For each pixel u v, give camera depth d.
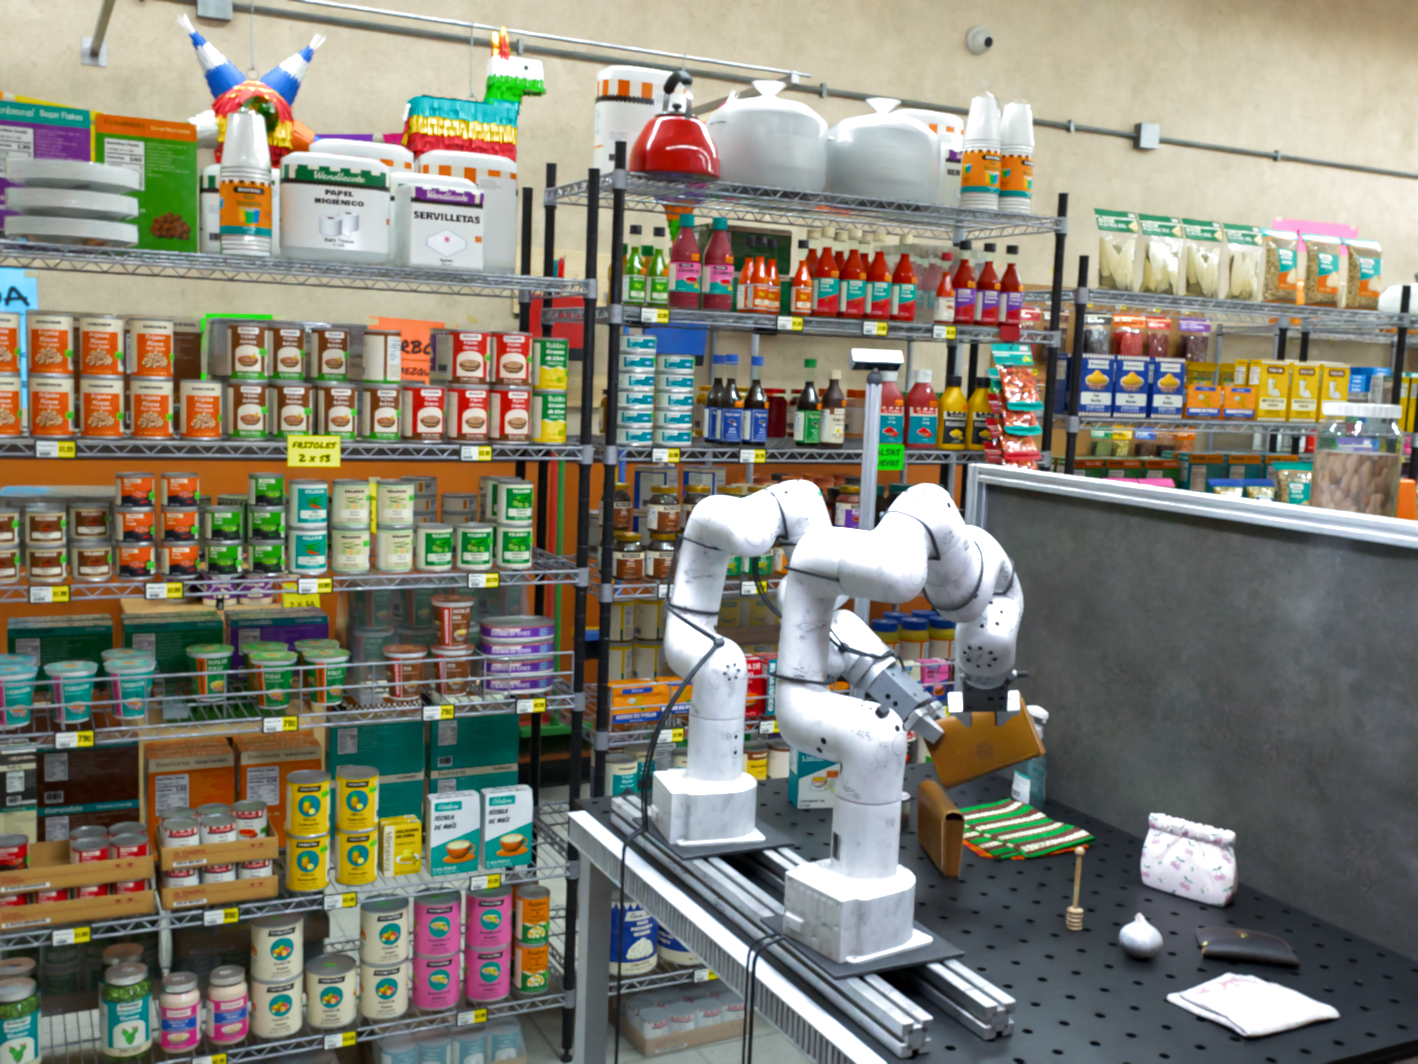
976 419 3.448
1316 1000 1.665
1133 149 6.033
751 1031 1.634
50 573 2.575
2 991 2.654
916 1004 1.611
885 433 3.331
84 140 2.828
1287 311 4.131
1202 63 6.144
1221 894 1.943
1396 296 4.191
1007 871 2.056
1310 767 1.935
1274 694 1.988
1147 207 6.107
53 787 2.911
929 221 3.652
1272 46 6.311
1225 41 6.186
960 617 1.741
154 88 4.317
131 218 2.663
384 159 3.054
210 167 2.929
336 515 2.812
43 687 2.875
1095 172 5.958
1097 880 2.035
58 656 2.880
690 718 2.013
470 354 2.873
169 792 2.994
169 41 4.319
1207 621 2.098
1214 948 1.769
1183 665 2.143
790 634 1.698
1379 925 1.840
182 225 2.930
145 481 2.631
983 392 3.450
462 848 2.997
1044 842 2.151
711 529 2.019
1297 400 3.920
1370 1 6.545
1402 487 2.347
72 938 2.652
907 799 2.226
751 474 4.972
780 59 5.242
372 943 2.947
